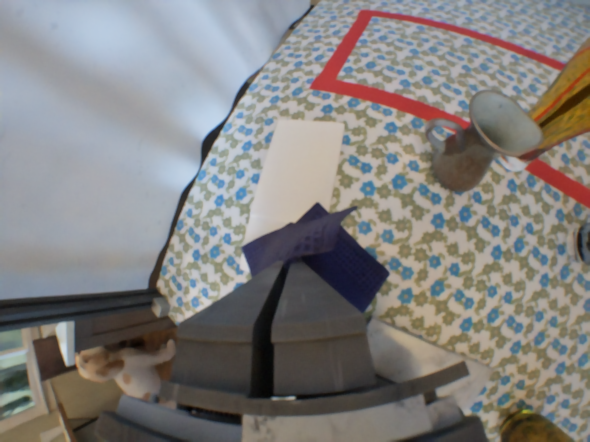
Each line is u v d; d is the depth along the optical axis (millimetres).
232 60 292
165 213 326
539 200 145
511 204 163
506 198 167
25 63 66
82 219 184
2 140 76
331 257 235
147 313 753
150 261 335
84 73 123
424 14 235
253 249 261
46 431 444
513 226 159
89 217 194
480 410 126
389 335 188
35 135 103
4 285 103
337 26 298
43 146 115
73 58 105
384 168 234
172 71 209
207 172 331
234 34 249
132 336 682
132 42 141
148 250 320
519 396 109
